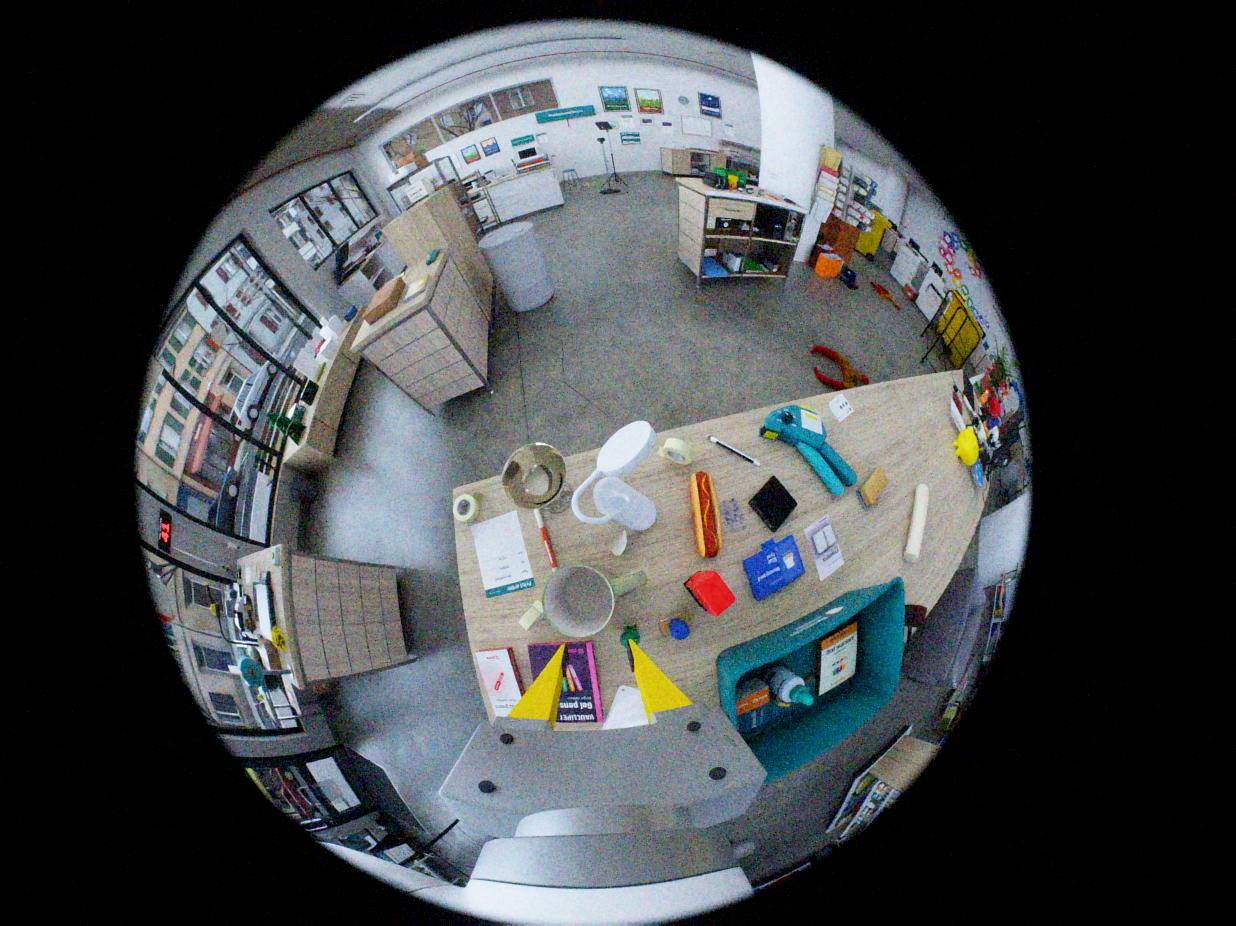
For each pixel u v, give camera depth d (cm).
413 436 189.7
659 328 179.8
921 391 37.5
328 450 197.3
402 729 111.3
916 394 38.1
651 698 11.5
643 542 44.6
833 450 38.8
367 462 194.0
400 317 105.7
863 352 142.0
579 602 42.9
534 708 11.3
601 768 6.0
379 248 268.9
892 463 36.6
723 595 31.1
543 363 186.4
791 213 103.1
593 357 180.0
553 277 227.8
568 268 230.0
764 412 47.9
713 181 99.4
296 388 230.9
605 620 33.1
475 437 175.8
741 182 100.5
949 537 22.2
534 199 294.2
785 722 26.0
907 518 31.5
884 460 37.6
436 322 118.7
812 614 31.8
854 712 15.9
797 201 119.1
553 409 171.0
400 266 342.2
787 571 36.2
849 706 18.3
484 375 174.2
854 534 35.6
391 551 160.1
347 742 101.6
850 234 125.1
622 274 211.6
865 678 21.0
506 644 42.5
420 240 118.0
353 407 230.0
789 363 152.0
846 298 165.3
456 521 52.3
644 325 183.1
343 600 95.0
